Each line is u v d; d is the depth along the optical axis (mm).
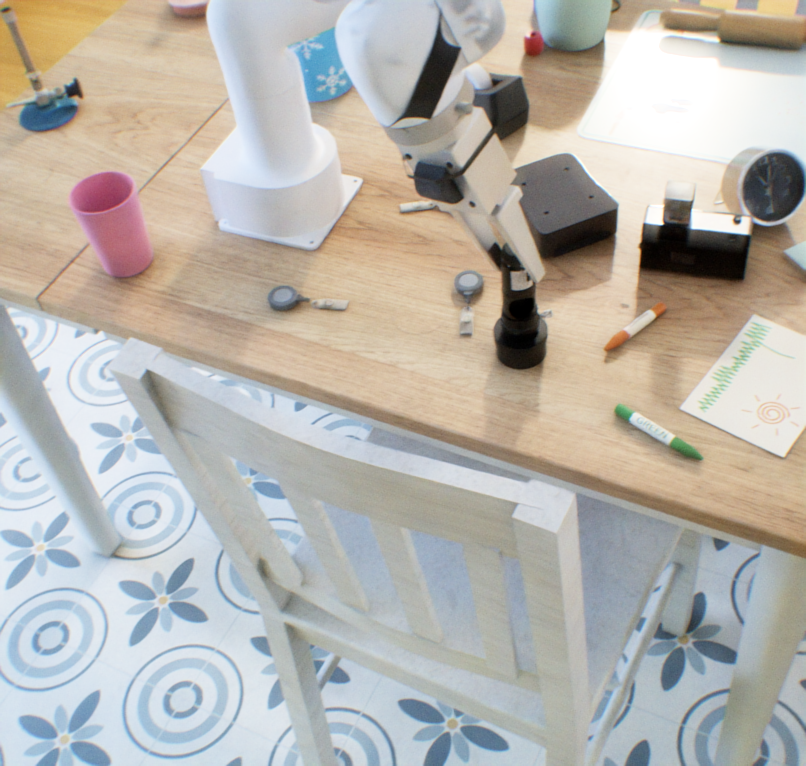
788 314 1097
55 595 1874
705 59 1395
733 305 1113
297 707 1444
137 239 1215
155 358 914
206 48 1548
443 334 1132
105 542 1883
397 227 1250
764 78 1355
